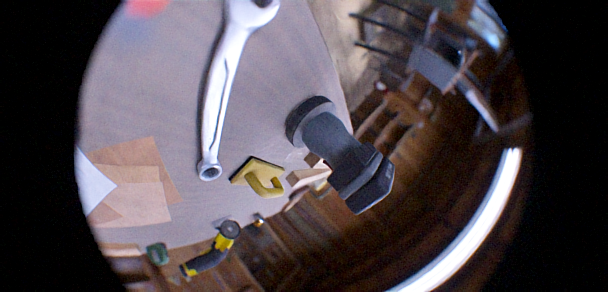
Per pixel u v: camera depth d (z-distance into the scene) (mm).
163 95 72
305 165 508
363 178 164
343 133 219
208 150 142
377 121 2769
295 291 1800
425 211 1720
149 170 90
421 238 1245
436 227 1161
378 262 1448
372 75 2324
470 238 307
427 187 2021
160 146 94
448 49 610
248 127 184
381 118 2737
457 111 1825
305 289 1993
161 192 119
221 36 78
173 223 178
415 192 2134
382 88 2551
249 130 189
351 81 1964
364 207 165
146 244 117
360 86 2322
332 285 1621
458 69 529
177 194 151
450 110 1935
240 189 295
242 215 451
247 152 221
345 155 202
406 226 1832
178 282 570
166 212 143
